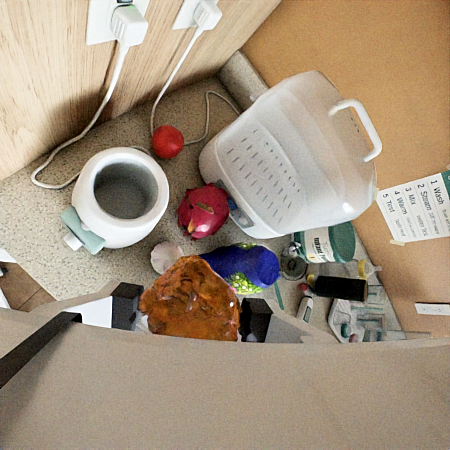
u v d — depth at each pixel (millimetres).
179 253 364
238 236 496
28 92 181
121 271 340
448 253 513
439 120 357
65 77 202
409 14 283
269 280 360
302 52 422
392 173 483
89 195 223
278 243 571
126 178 317
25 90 176
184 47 320
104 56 218
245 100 561
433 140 385
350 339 700
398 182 488
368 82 391
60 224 298
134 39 186
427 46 297
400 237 574
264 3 341
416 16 279
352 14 328
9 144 218
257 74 500
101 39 187
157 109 431
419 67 324
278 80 494
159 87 395
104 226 233
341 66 400
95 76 237
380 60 353
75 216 249
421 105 361
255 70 499
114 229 237
